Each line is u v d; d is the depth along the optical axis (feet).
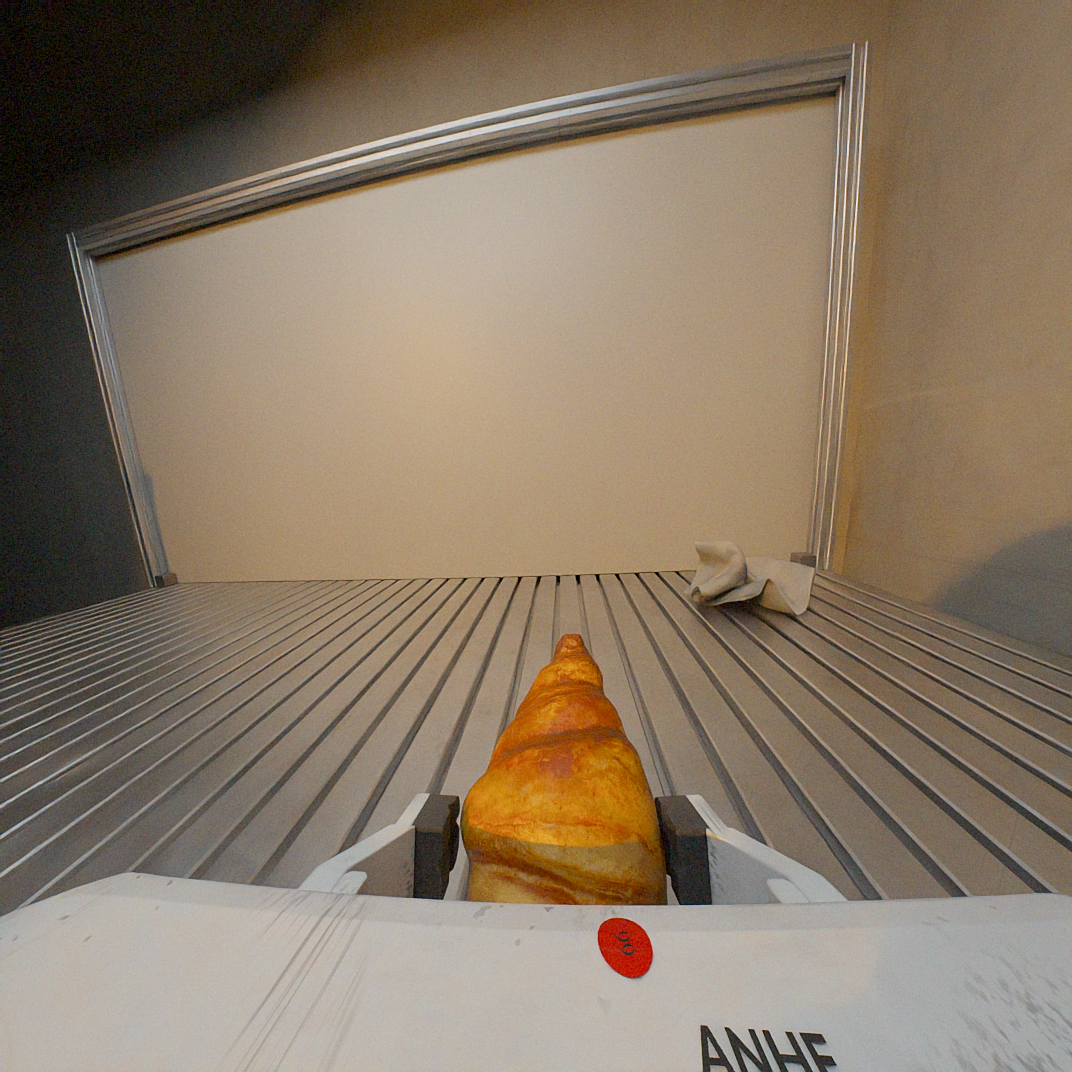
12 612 3.519
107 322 2.095
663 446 1.802
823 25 1.575
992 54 1.156
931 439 1.480
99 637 1.477
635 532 1.906
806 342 1.613
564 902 0.224
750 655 1.012
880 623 1.121
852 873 0.464
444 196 1.711
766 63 1.350
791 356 1.635
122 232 1.882
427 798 0.298
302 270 1.879
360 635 1.370
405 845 0.249
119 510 2.946
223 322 2.002
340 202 1.783
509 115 1.522
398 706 0.902
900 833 0.498
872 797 0.549
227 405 2.102
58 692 1.030
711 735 0.721
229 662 1.184
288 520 2.194
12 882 0.489
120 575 3.099
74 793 0.661
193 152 2.220
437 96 1.922
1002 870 0.423
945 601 1.440
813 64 1.344
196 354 2.066
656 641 1.160
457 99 1.909
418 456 1.993
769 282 1.588
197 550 2.348
